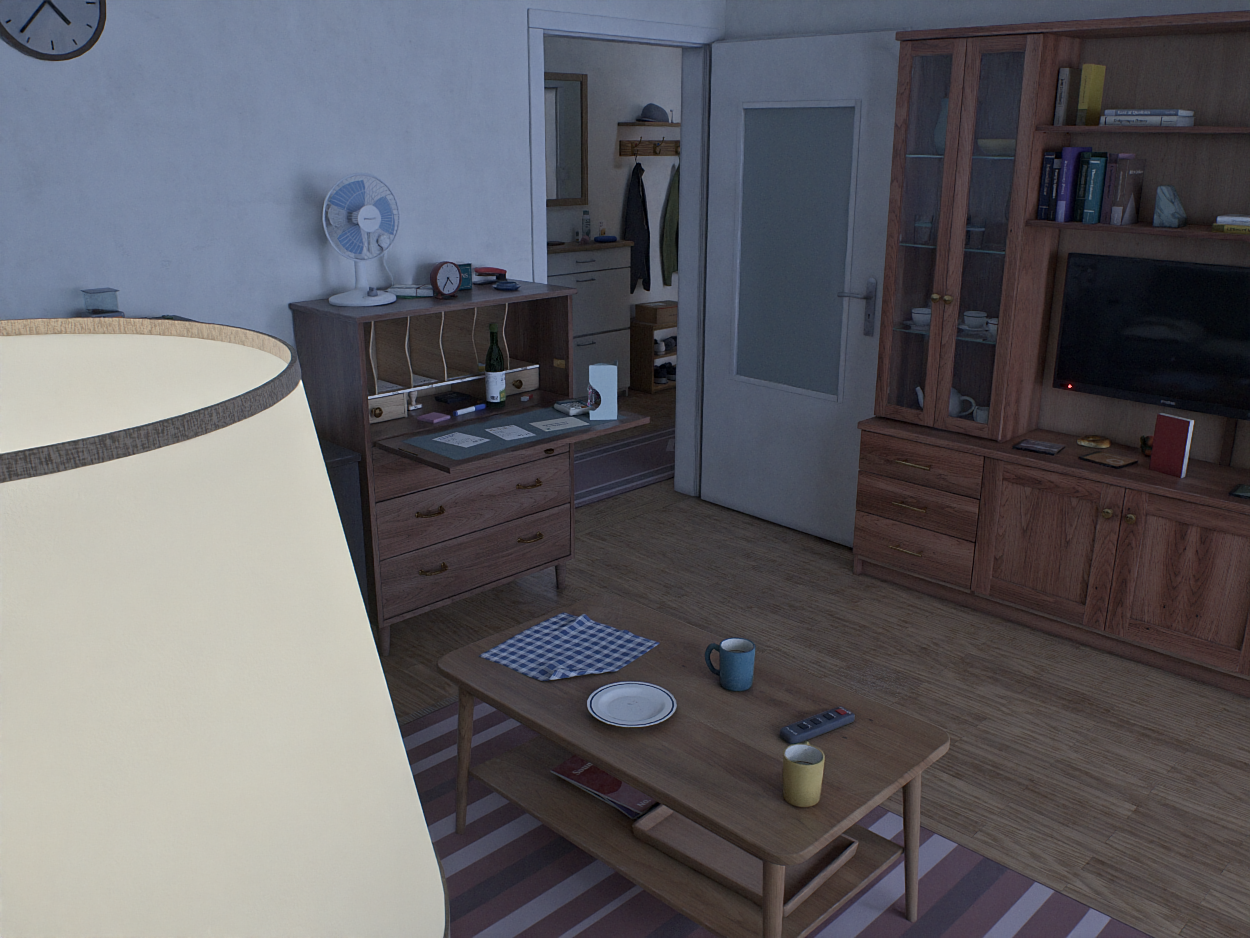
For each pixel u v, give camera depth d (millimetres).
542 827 2659
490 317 3853
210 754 365
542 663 2494
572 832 2350
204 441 366
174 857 355
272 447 402
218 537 370
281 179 3327
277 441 406
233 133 3189
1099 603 3516
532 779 2544
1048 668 3474
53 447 322
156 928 350
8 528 316
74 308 2976
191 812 359
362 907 429
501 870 2501
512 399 3812
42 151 2834
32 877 326
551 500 3900
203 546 364
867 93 3992
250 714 379
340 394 3330
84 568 331
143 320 546
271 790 386
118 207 3002
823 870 2180
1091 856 2559
